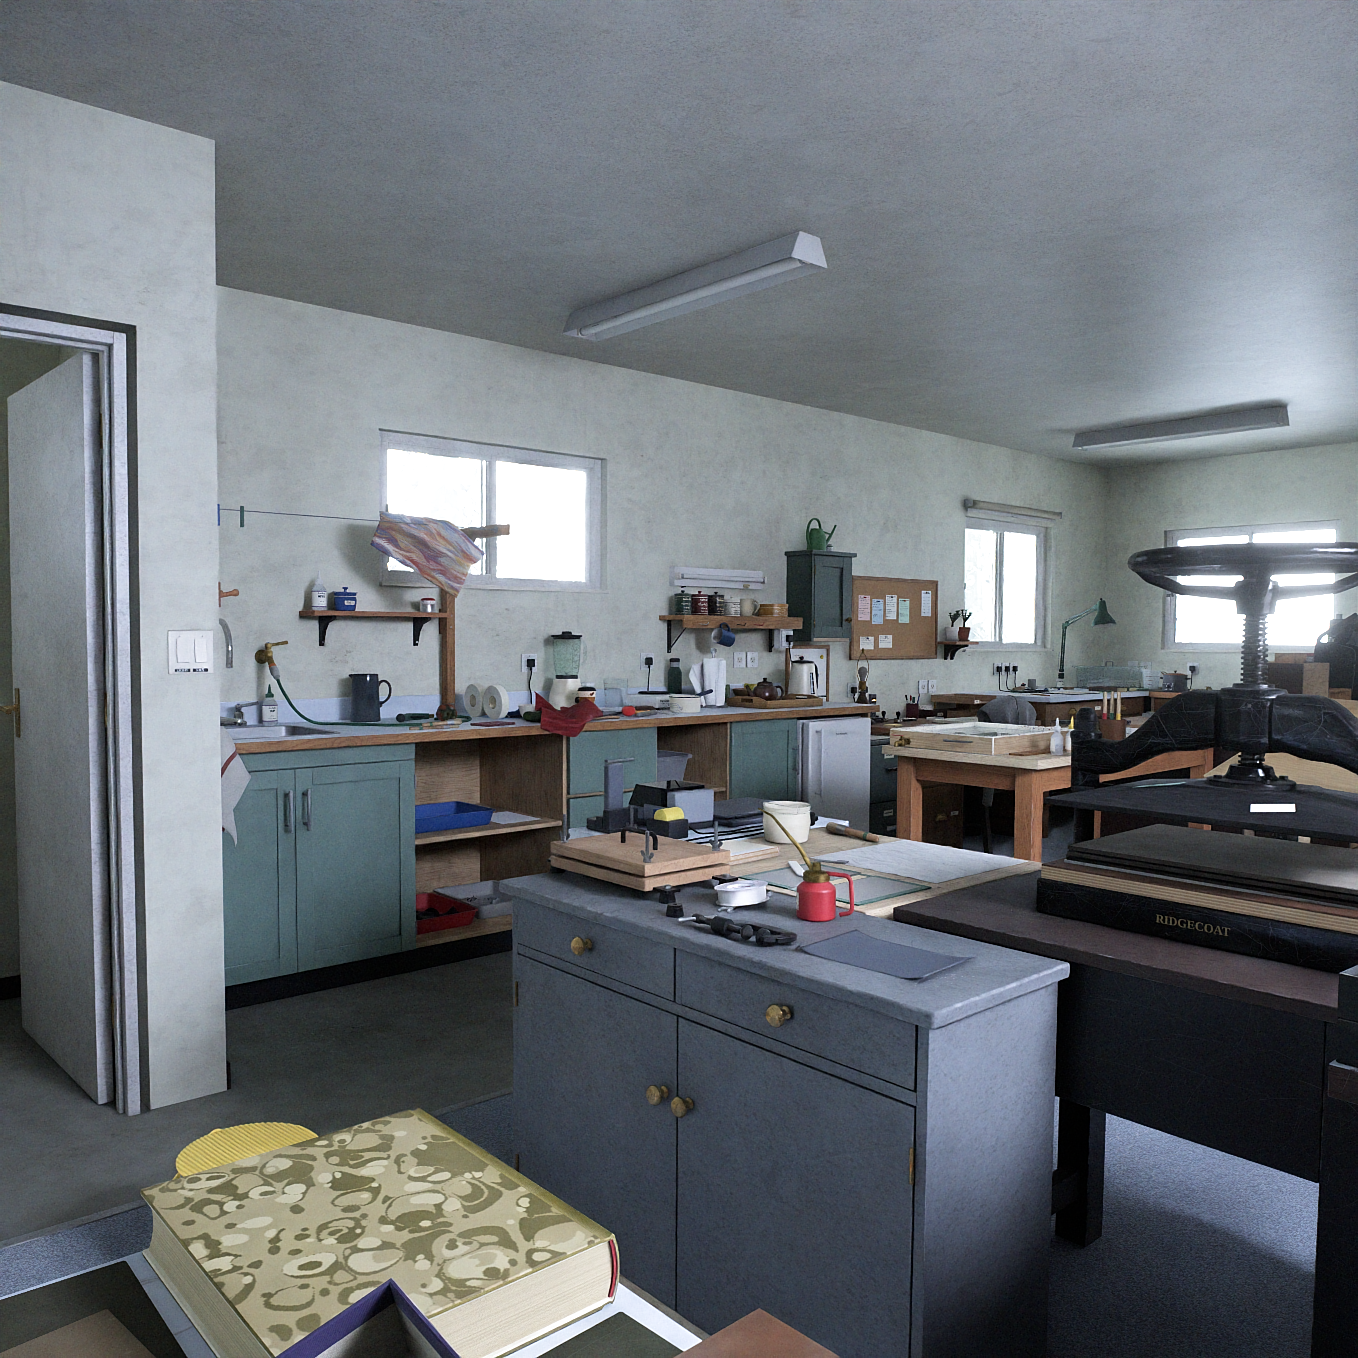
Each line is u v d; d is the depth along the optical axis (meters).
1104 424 6.792
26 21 2.337
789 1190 1.679
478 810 4.491
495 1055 3.316
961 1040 1.533
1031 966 1.660
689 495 5.753
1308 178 3.115
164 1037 2.928
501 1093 3.033
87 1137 2.744
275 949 3.726
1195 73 2.540
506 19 2.342
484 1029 3.535
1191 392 5.879
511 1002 3.798
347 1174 0.786
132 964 2.860
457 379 4.839
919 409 6.392
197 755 2.958
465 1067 3.222
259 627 4.312
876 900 2.064
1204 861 1.762
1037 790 3.619
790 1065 1.671
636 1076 1.949
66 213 2.697
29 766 3.313
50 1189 2.482
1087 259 3.821
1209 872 1.731
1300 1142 1.468
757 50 2.465
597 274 4.024
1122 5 2.268
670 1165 1.886
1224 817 1.679
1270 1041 1.494
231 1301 0.633
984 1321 1.603
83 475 2.843
